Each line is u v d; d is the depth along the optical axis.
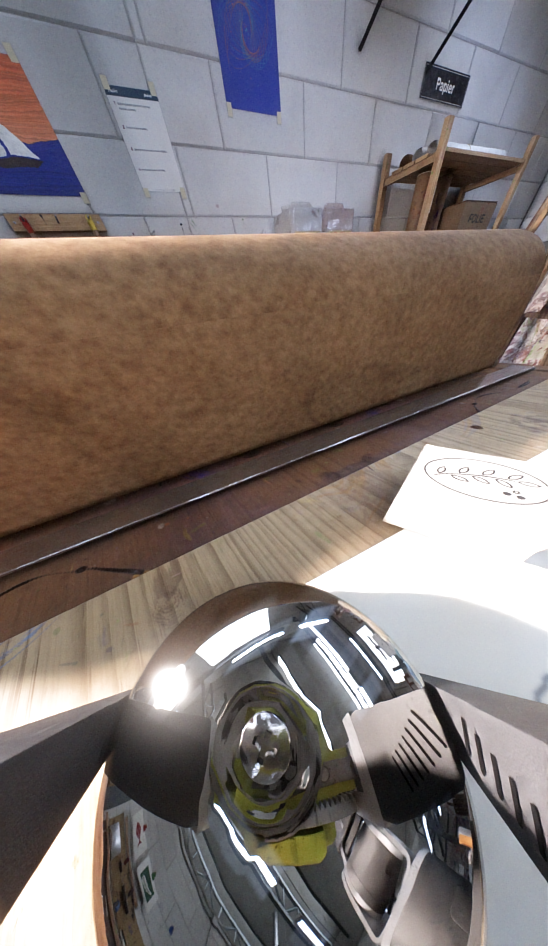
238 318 0.133
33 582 0.126
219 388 0.151
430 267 0.177
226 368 0.145
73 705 0.075
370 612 0.087
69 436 0.127
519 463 0.097
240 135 1.098
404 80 1.233
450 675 0.070
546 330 1.174
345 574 0.100
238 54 0.956
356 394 0.218
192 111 0.995
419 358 0.229
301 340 0.157
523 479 0.089
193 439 0.165
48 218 0.994
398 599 0.089
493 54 1.332
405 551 0.105
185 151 1.055
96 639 0.090
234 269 0.125
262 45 0.968
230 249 0.126
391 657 0.056
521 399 0.221
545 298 0.965
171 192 1.115
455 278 0.192
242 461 0.204
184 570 0.111
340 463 0.185
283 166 1.234
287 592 0.072
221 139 1.081
